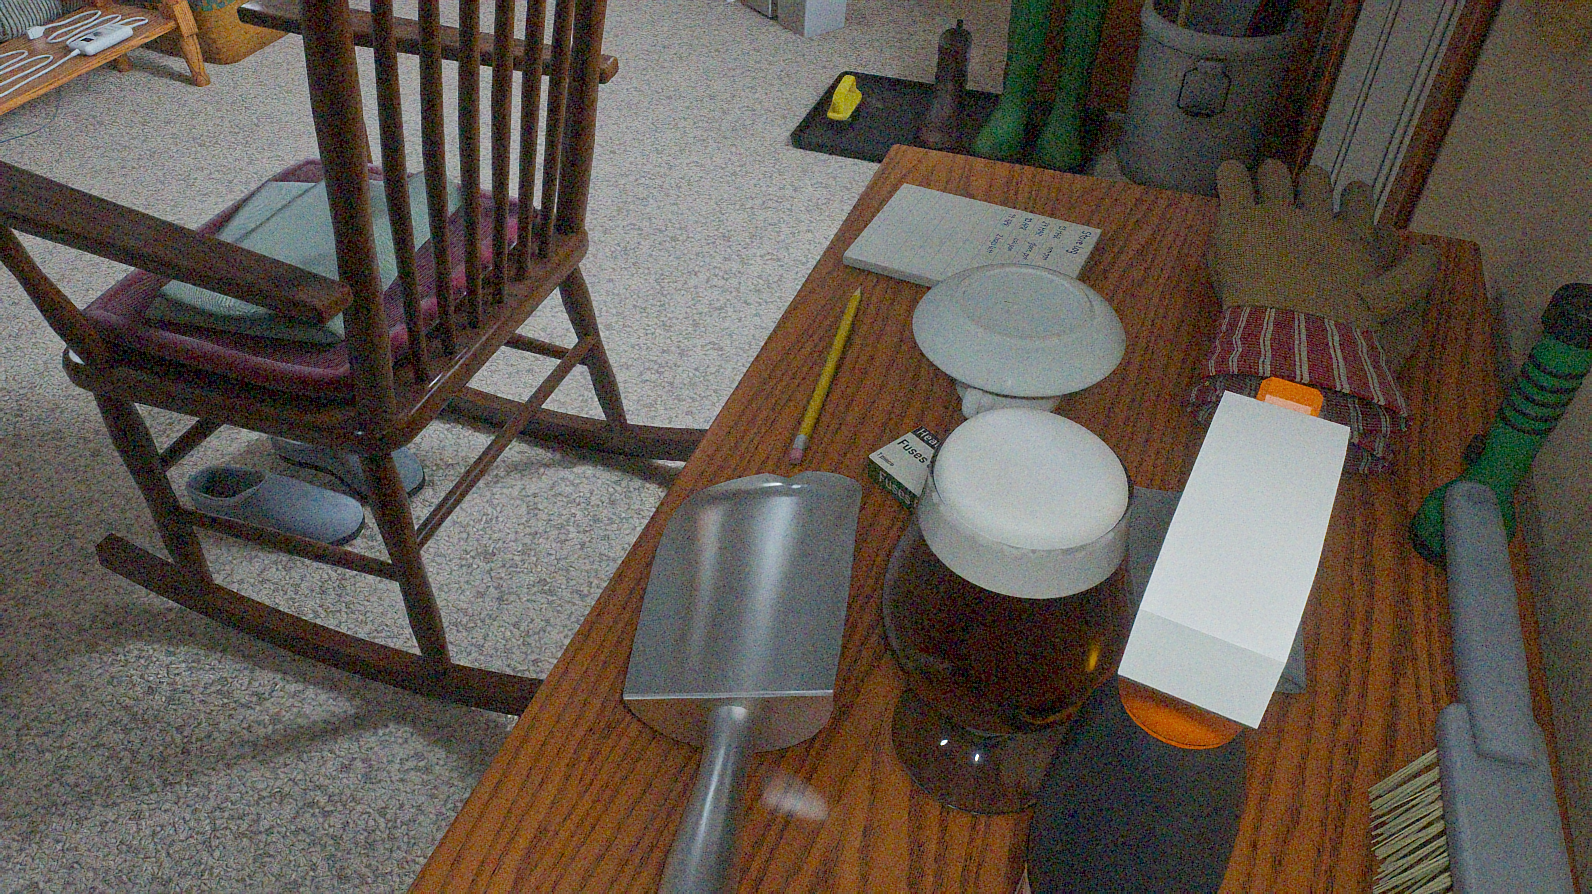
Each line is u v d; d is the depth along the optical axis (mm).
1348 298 641
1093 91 2652
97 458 1769
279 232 1329
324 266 1222
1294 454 259
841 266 760
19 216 1044
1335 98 1934
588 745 482
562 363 1526
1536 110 794
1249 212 702
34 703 1425
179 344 1210
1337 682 505
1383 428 589
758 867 440
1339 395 613
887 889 433
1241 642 229
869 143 2544
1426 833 421
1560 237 686
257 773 1349
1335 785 466
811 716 452
